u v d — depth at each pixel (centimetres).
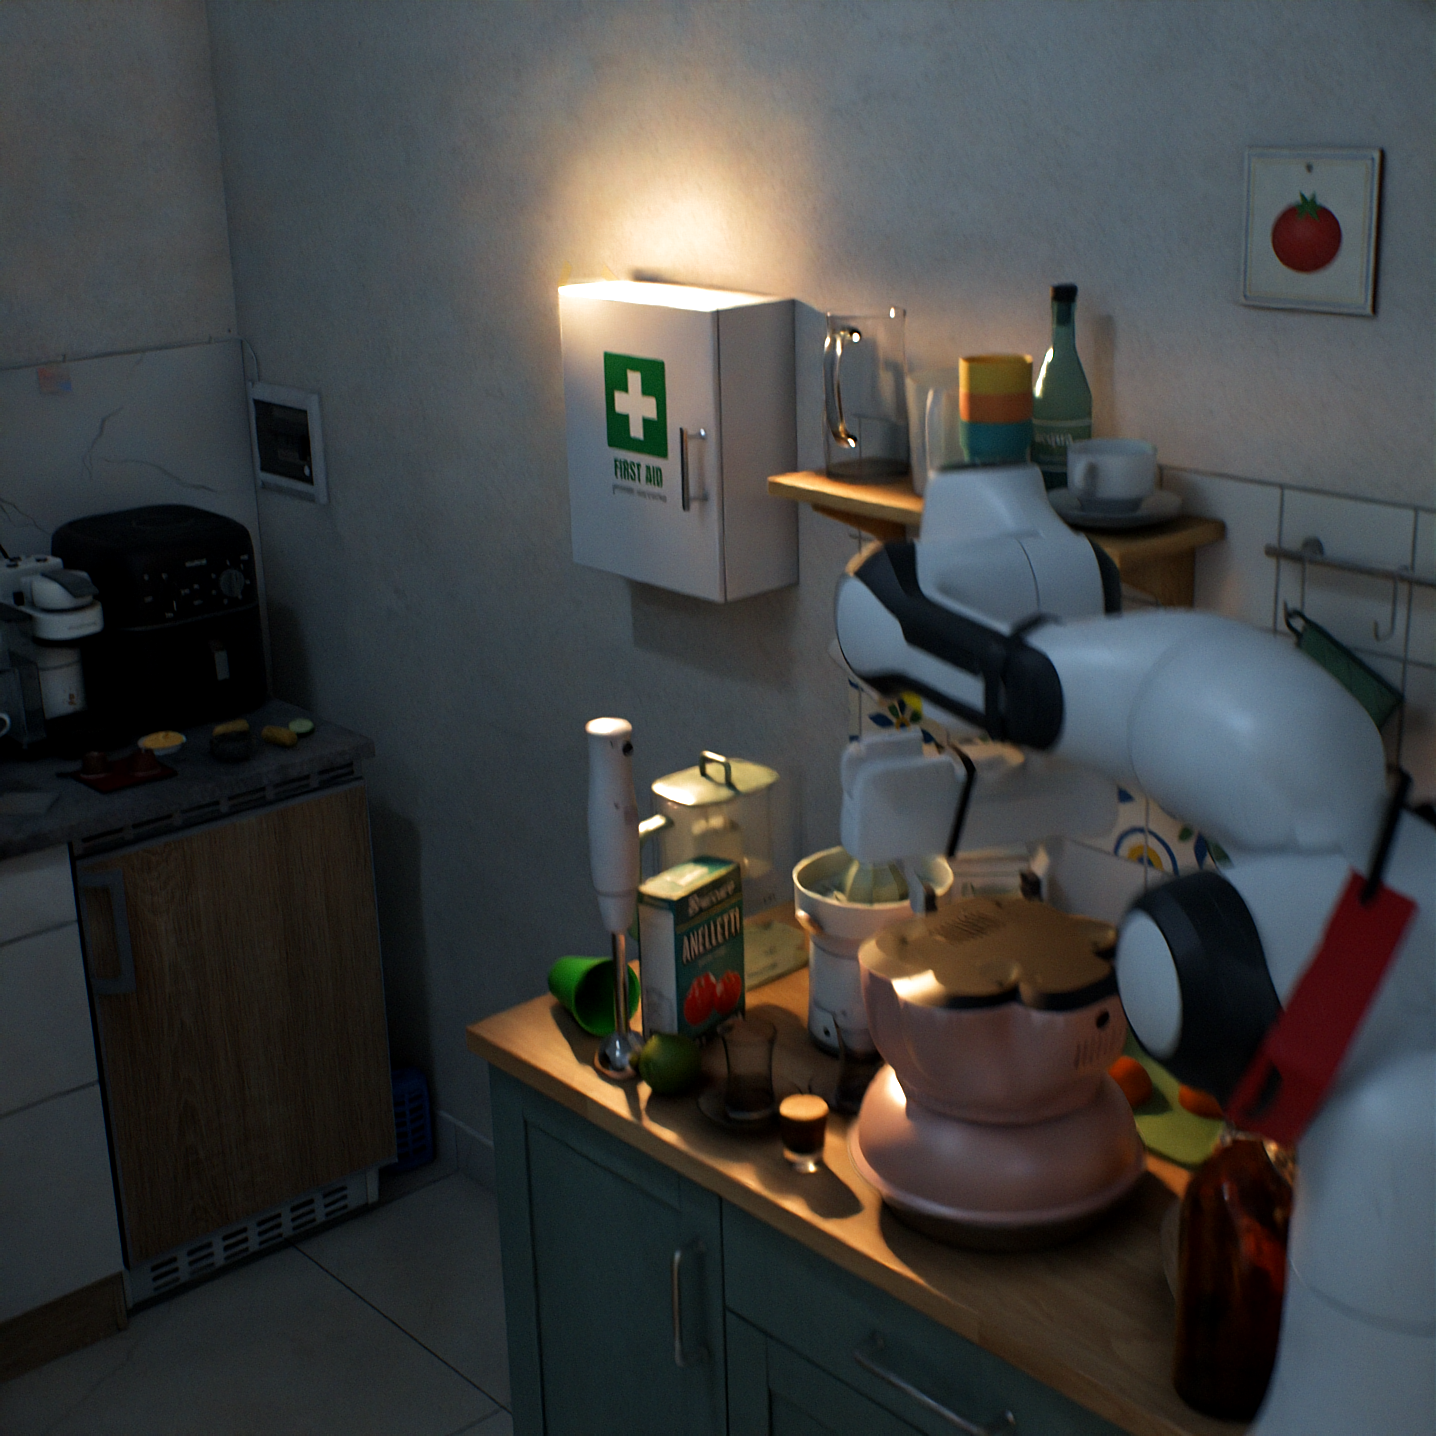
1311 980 98.9
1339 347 204.6
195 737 335.7
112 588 329.6
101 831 304.3
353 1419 307.6
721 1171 206.1
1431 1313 96.3
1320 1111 98.9
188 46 348.8
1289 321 208.1
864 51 242.1
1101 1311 182.2
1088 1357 176.1
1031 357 220.0
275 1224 347.2
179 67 348.5
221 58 349.3
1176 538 212.9
